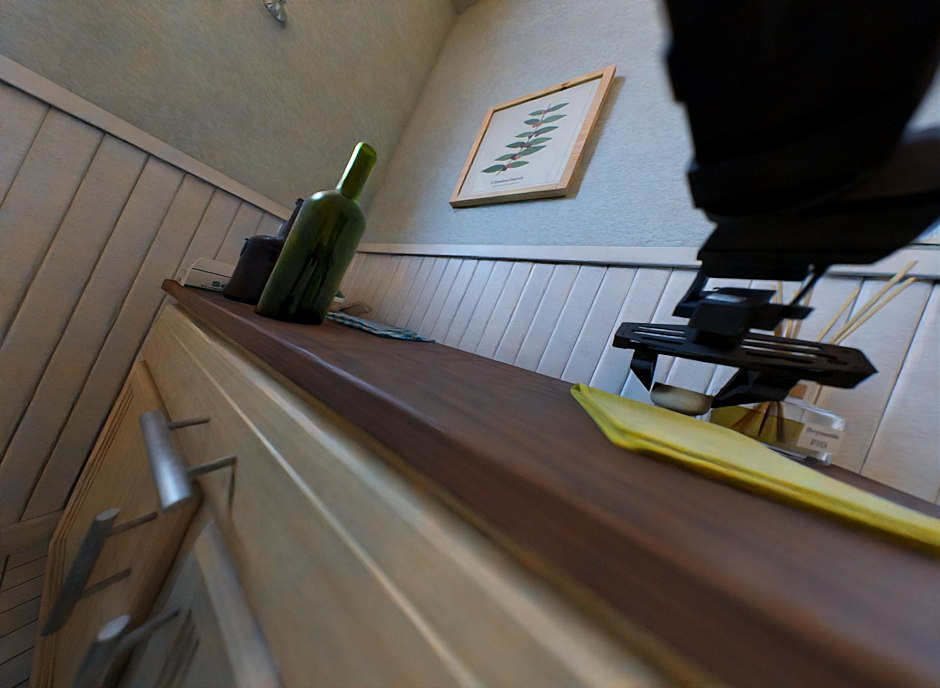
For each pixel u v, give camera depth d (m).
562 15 0.575
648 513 0.063
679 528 0.060
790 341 0.184
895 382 0.239
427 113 0.759
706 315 0.170
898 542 0.083
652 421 0.167
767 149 0.074
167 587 0.205
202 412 0.209
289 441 0.141
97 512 0.327
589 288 0.399
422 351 0.291
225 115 0.465
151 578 0.199
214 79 0.439
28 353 0.383
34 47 0.310
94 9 0.332
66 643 0.264
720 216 0.104
